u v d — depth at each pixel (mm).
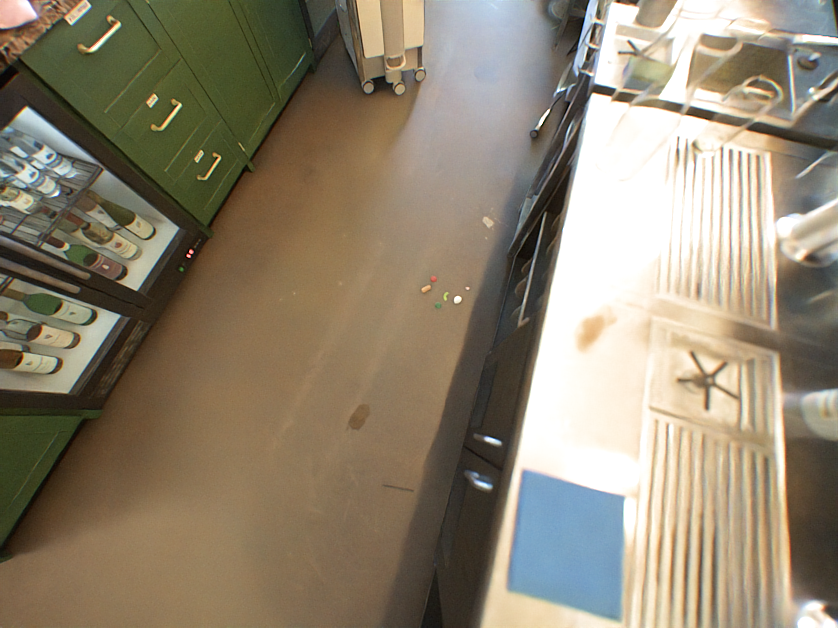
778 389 551
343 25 1889
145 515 1260
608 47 833
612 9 884
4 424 1046
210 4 1281
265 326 1519
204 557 1218
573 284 609
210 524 1253
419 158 1865
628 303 598
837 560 470
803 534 480
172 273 1511
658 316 591
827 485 503
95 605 1165
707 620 445
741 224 664
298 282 1596
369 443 1358
